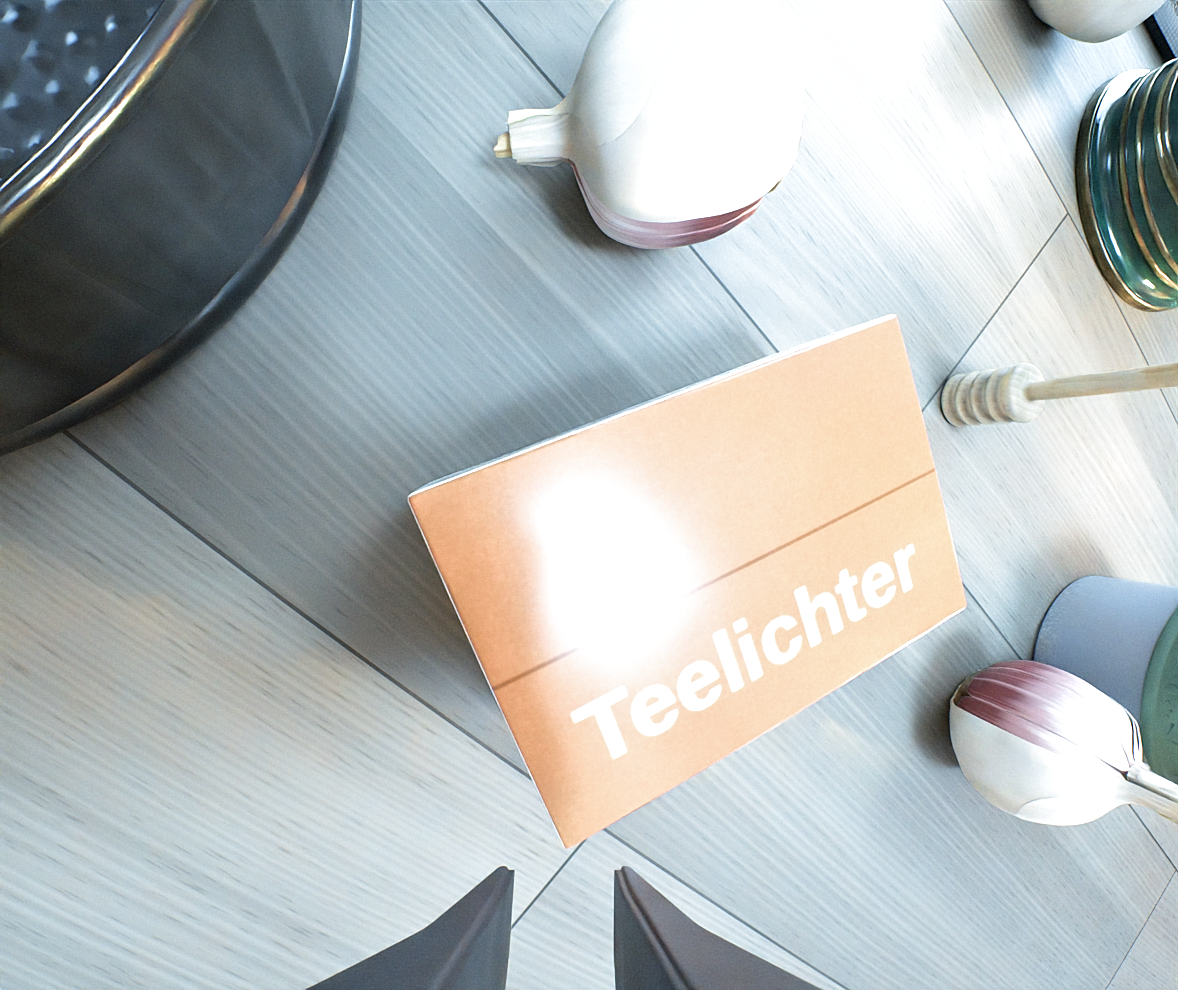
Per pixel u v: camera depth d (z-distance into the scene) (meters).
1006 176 0.185
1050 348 0.197
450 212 0.129
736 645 0.103
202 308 0.106
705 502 0.099
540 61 0.133
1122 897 0.242
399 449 0.129
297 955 0.128
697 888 0.163
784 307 0.159
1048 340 0.197
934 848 0.195
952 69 0.175
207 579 0.118
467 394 0.133
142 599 0.114
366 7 0.120
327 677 0.127
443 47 0.126
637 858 0.156
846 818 0.180
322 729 0.127
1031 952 0.221
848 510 0.110
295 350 0.120
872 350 0.109
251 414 0.118
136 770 0.115
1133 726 0.149
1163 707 0.158
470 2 0.127
